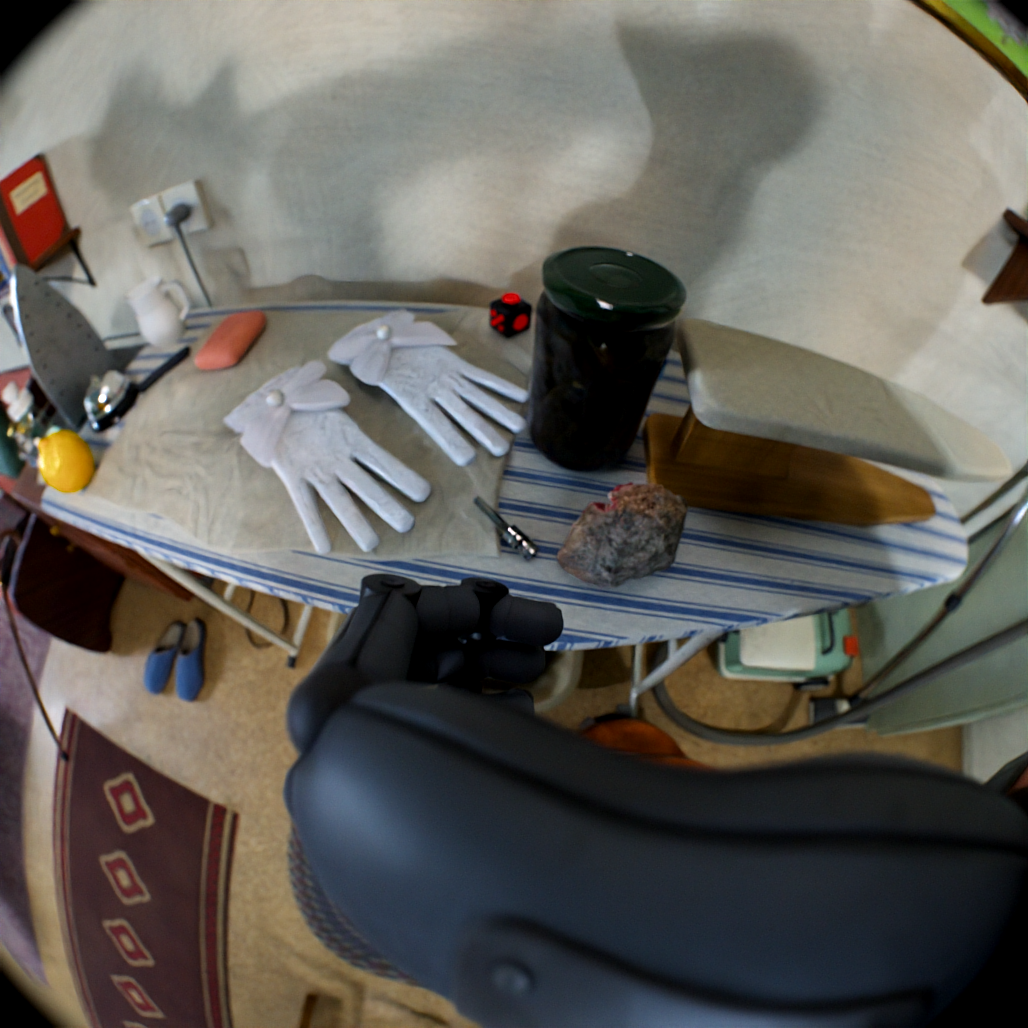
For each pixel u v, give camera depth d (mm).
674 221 380
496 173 359
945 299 331
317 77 238
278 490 294
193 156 289
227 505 283
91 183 253
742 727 1004
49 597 659
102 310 500
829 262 364
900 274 336
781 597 280
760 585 284
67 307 253
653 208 371
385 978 591
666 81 239
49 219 243
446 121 304
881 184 253
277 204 384
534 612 91
